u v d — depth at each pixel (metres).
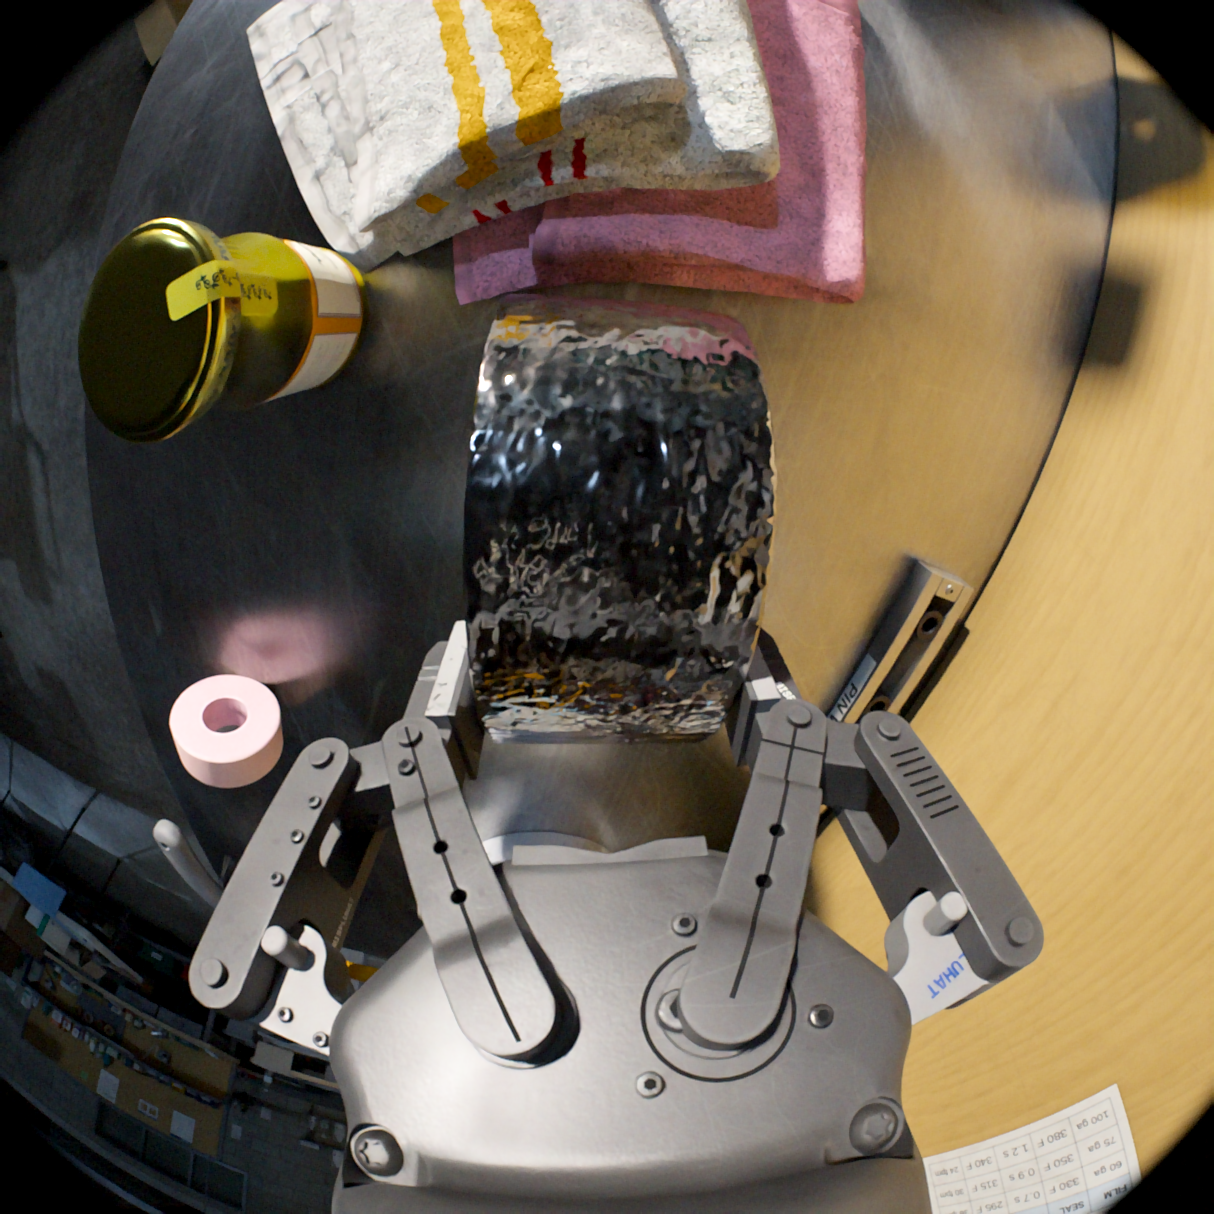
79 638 1.142
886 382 0.195
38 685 1.233
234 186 0.122
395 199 0.118
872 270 0.167
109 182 0.456
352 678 0.261
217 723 0.240
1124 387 0.151
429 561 0.229
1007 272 0.160
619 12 0.072
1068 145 0.105
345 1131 3.272
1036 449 0.211
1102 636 0.169
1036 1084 0.105
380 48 0.085
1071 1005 0.115
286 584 0.228
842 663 0.279
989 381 0.192
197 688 0.231
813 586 0.250
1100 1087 0.071
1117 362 0.153
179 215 0.121
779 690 0.108
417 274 0.162
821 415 0.203
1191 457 0.115
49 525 0.917
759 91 0.094
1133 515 0.153
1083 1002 0.110
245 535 0.212
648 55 0.081
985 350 0.184
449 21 0.076
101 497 0.185
